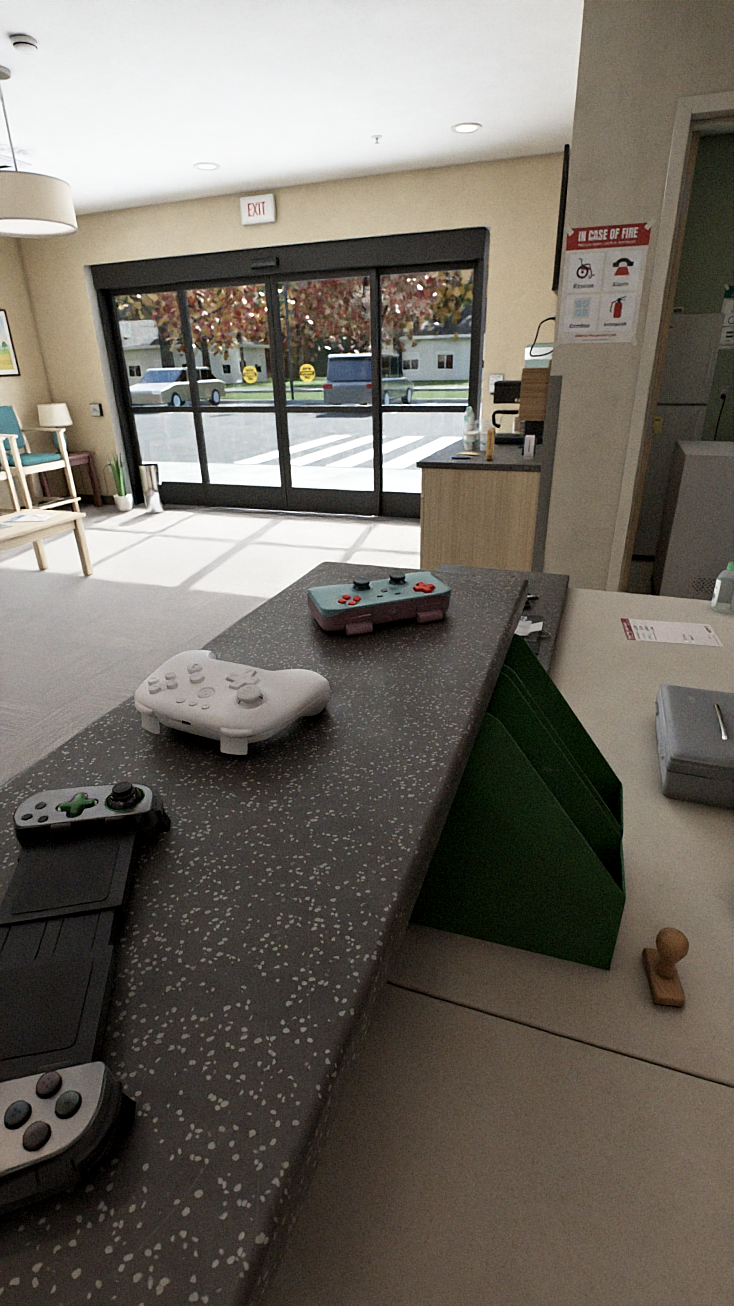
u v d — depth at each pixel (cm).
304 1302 43.7
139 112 339.9
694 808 91.9
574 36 269.4
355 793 42.6
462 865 67.8
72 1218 21.2
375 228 482.2
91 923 31.0
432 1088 57.0
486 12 249.6
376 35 266.1
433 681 57.3
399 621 70.8
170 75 297.6
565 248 235.3
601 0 202.4
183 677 50.7
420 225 470.8
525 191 439.3
